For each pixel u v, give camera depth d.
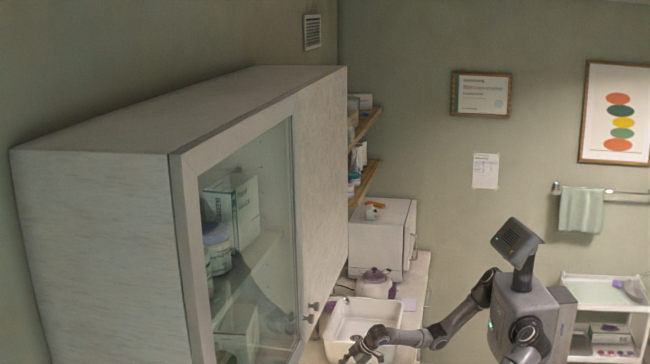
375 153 3.403
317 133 1.551
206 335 0.892
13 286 0.869
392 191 3.453
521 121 3.174
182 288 0.852
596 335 3.214
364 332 2.601
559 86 3.070
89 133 0.935
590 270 3.347
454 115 3.221
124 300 0.878
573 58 3.007
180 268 0.844
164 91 1.358
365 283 2.861
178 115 1.069
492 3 3.011
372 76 3.270
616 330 3.223
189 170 0.810
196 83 1.522
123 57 1.167
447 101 3.227
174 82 1.405
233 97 1.264
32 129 0.902
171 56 1.378
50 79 0.938
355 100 3.188
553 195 3.261
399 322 2.486
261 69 1.818
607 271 3.327
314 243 1.586
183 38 1.431
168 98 1.279
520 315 1.873
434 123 3.280
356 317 2.724
